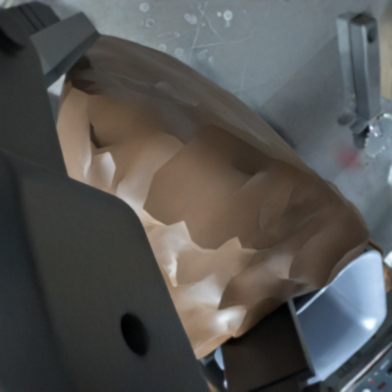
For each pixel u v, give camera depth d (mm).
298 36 272
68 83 53
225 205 69
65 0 181
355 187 442
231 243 74
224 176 64
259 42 259
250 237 74
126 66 71
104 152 56
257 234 76
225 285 81
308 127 337
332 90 325
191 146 61
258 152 66
